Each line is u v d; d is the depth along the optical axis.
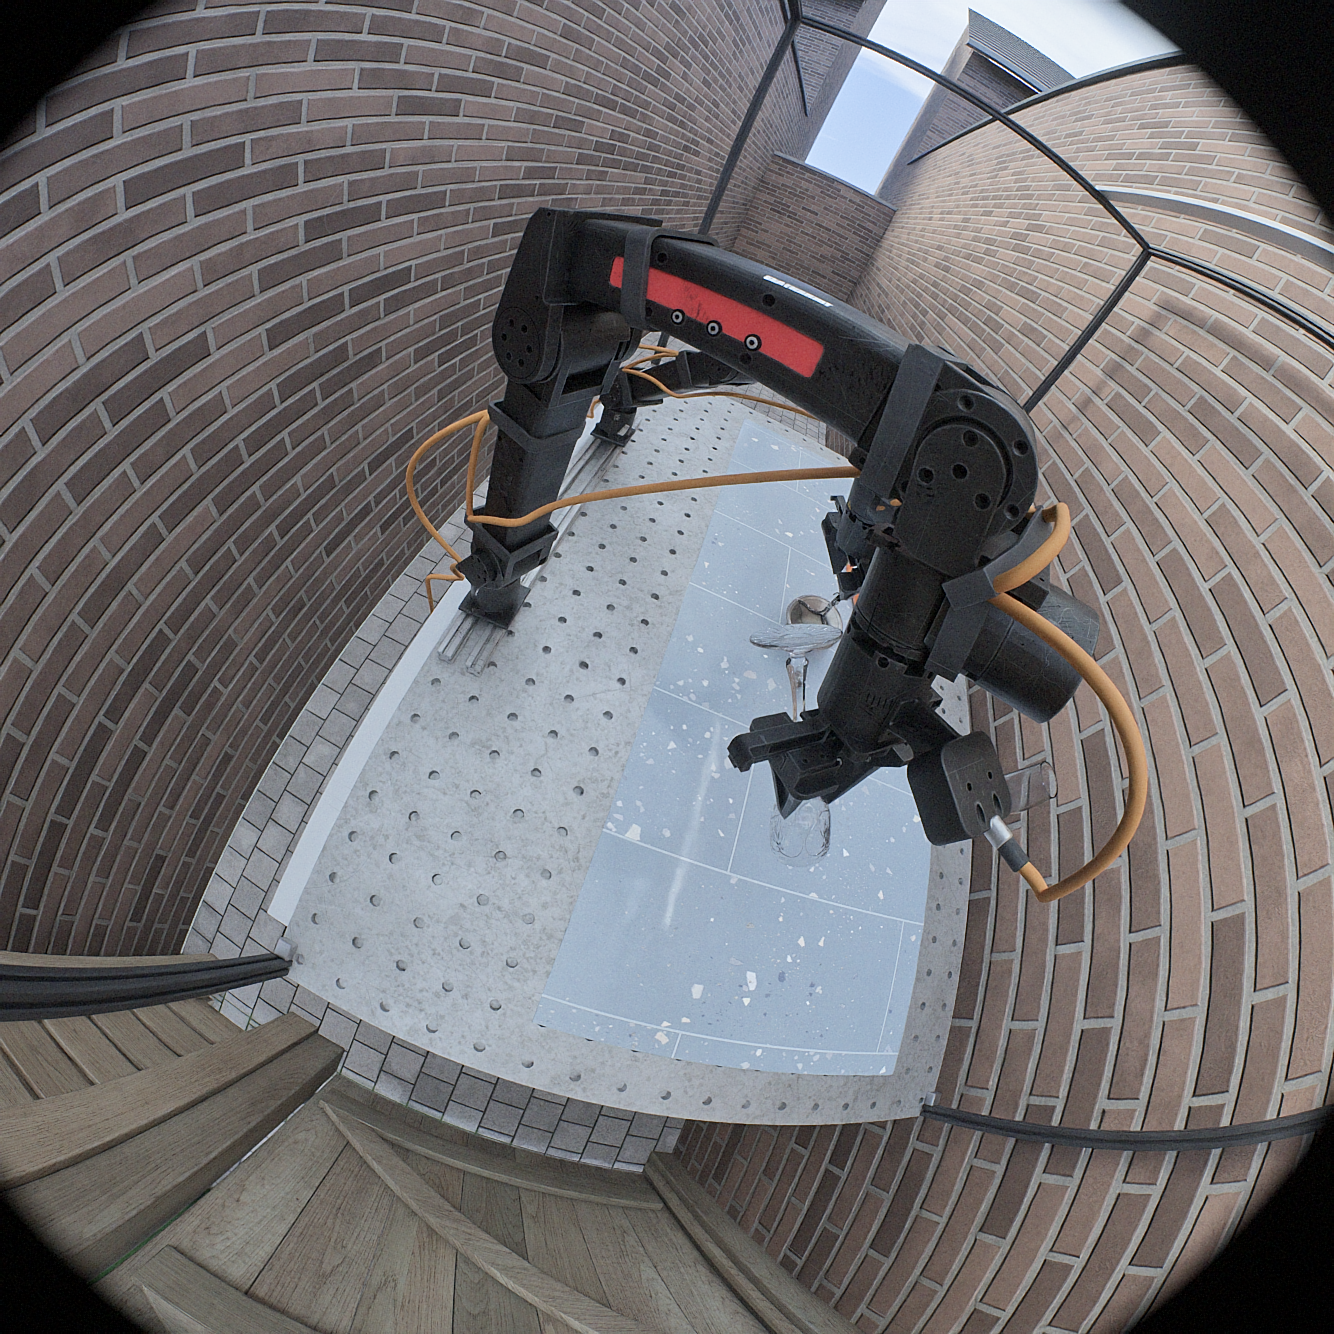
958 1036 0.472
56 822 0.365
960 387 0.121
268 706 1.044
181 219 0.216
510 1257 0.326
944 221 1.658
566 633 0.611
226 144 0.173
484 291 1.069
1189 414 0.337
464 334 1.125
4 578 0.217
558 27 0.364
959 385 0.121
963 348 1.267
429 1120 0.751
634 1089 0.368
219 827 0.924
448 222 0.735
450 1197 0.465
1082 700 0.548
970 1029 0.460
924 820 0.189
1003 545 0.161
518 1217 0.471
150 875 0.647
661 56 0.686
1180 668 0.363
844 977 0.478
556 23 0.347
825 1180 0.461
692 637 0.661
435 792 0.472
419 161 0.513
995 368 1.032
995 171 1.003
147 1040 0.352
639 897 0.476
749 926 0.488
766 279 0.147
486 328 1.210
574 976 0.418
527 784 0.506
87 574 0.381
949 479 0.138
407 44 0.219
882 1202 0.338
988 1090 0.356
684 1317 0.231
